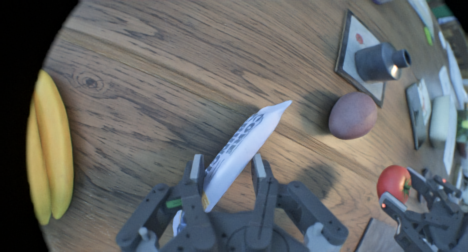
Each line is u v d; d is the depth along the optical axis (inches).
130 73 6.81
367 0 12.48
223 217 4.62
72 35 5.15
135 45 6.69
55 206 4.77
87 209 6.29
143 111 7.22
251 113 9.14
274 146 9.73
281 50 9.50
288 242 4.10
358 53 11.08
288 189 5.75
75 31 5.18
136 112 7.10
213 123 8.46
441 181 8.26
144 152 7.38
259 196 5.01
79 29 5.27
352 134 9.50
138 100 7.10
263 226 4.06
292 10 9.61
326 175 11.23
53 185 4.60
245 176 9.26
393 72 9.63
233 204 9.11
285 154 10.01
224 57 8.40
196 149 8.28
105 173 6.67
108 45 6.15
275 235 4.26
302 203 5.19
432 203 8.05
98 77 6.18
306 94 10.25
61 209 4.98
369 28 12.10
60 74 5.22
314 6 10.16
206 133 8.38
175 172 7.97
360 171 12.51
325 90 10.75
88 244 6.24
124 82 6.75
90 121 6.24
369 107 9.14
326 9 10.58
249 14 8.64
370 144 12.76
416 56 16.32
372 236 13.77
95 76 6.11
